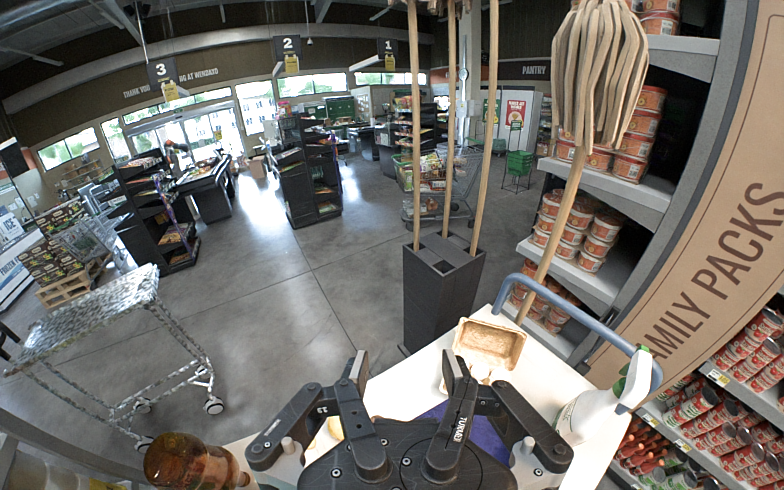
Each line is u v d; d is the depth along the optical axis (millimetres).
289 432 84
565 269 694
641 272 460
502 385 105
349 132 5678
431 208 2652
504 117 5657
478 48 5151
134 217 1825
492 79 567
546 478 54
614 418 320
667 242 383
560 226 443
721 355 287
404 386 487
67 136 4234
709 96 214
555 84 314
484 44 7512
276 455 73
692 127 551
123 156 5631
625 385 214
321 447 374
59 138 4054
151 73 2286
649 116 366
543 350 511
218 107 6816
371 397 469
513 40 6484
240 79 6857
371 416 431
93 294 697
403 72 9971
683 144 677
